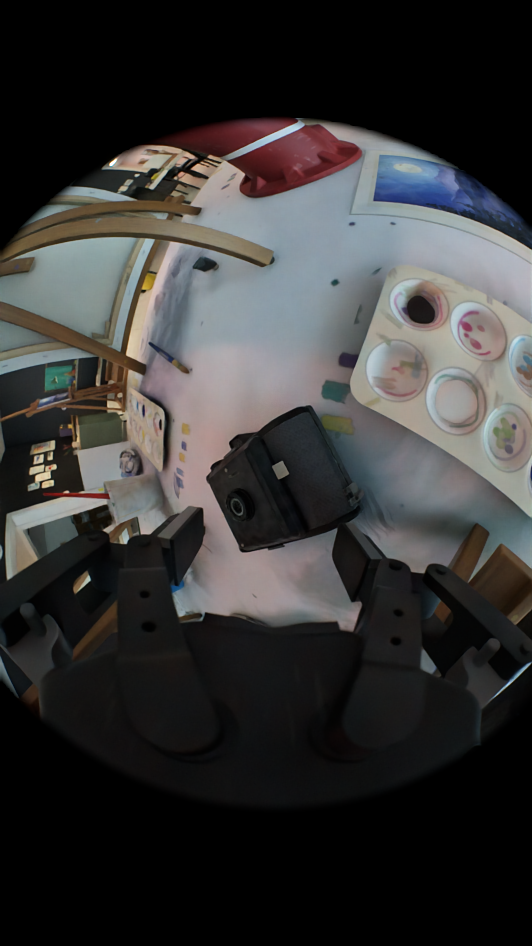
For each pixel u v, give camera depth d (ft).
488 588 0.191
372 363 0.418
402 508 0.474
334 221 0.354
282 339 0.579
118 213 0.311
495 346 0.242
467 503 0.368
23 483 5.562
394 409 0.407
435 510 0.422
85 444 7.414
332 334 0.489
